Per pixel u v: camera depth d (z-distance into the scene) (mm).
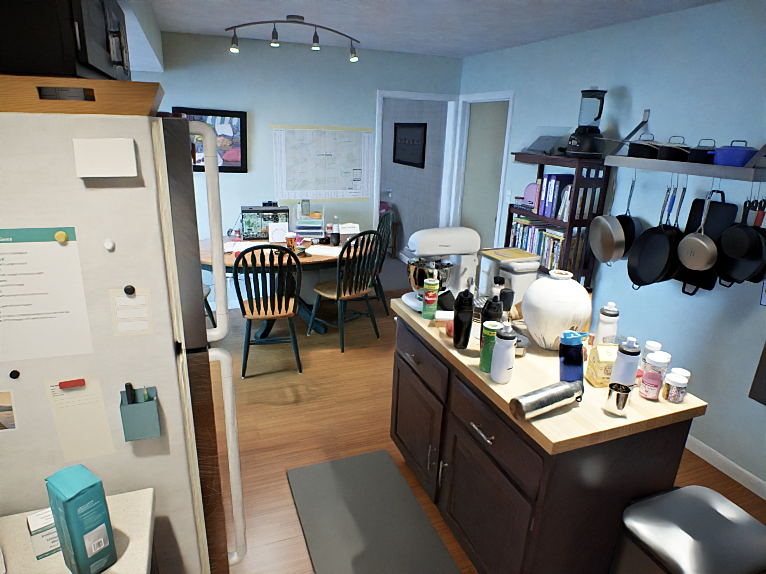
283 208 4293
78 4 937
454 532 1993
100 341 1038
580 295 1794
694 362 2747
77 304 999
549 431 1394
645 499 1549
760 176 2167
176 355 1141
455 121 4945
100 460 1120
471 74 4663
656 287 2944
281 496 2358
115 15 1424
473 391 1794
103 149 914
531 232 3610
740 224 2255
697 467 2655
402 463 2623
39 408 1036
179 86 3991
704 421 2716
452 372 1938
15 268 938
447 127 5055
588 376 1694
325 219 4796
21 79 842
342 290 3991
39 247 942
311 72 4324
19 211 912
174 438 1169
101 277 1000
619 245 2890
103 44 1216
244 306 3364
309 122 4453
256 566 1974
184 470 1205
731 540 1364
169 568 1278
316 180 4642
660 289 2919
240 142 4275
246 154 4317
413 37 3790
